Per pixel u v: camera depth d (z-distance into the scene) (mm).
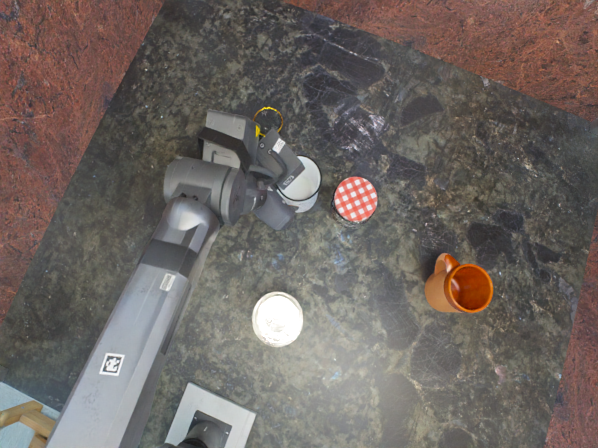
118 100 649
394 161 632
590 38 508
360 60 666
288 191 614
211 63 663
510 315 587
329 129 641
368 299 590
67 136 578
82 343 574
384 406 561
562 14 494
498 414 560
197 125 641
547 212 618
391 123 644
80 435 172
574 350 562
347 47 671
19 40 438
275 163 392
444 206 618
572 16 491
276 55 667
